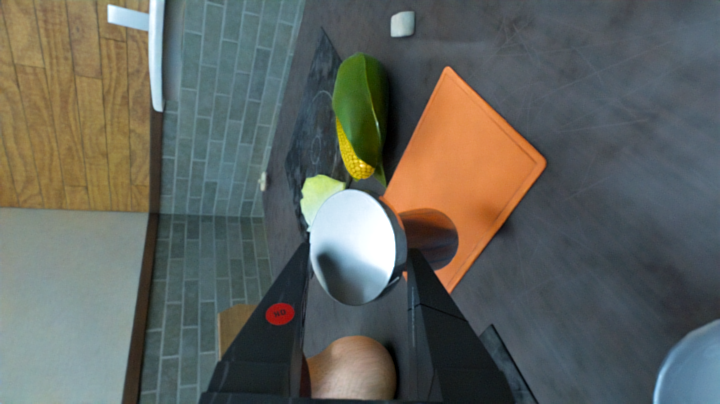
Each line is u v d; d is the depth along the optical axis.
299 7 1.256
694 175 0.175
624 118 0.204
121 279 1.371
